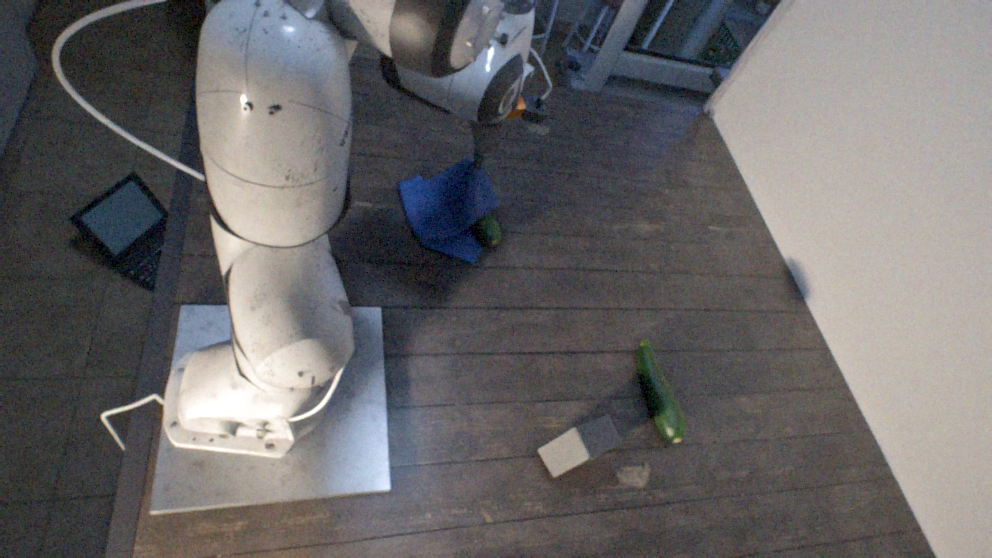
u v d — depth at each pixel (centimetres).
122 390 166.3
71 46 229.9
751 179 152.0
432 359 98.4
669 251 130.6
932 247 108.3
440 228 112.5
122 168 206.3
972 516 100.8
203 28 36.7
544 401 100.3
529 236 120.6
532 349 105.4
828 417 117.2
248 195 43.1
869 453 115.1
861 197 122.2
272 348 51.9
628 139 149.4
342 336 54.8
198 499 76.1
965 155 103.5
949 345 105.0
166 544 73.4
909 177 112.8
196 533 74.9
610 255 124.5
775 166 144.5
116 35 240.0
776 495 103.5
